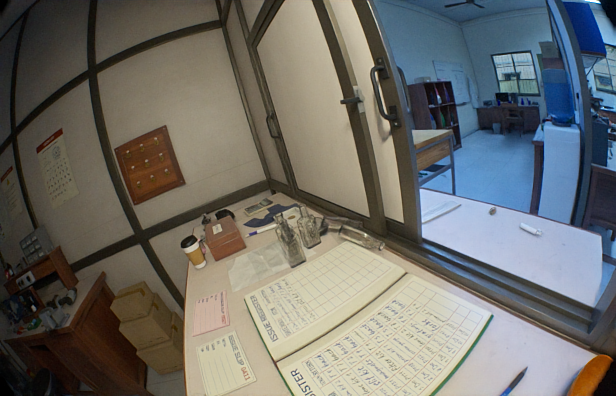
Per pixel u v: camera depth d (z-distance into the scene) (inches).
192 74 45.91
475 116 196.53
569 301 4.91
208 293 20.81
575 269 6.44
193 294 21.05
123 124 40.75
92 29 27.58
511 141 134.29
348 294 15.57
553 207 33.31
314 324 13.65
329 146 24.54
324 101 21.70
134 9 32.80
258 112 46.87
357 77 17.39
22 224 25.71
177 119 46.87
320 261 20.73
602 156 13.61
